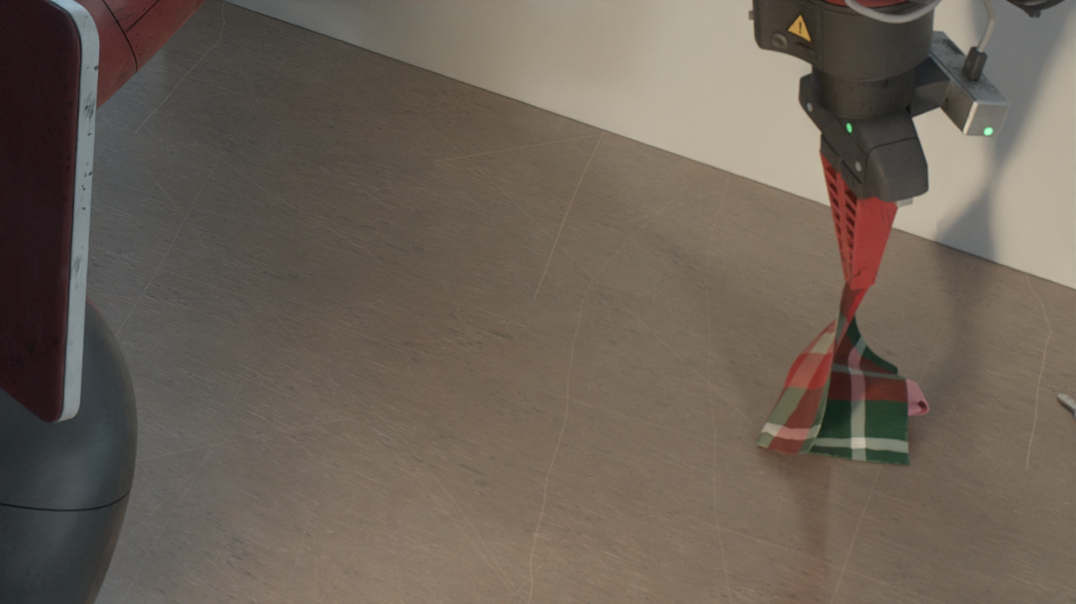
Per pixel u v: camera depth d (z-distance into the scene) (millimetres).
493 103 2372
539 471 1849
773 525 1805
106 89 1386
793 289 2097
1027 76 2097
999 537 1805
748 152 2258
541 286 2082
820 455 1885
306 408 1907
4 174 1049
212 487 1812
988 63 2113
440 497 1815
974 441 1911
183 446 1856
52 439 1167
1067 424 1938
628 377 1967
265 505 1796
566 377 1962
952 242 2170
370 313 2032
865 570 1763
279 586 1716
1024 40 2091
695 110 2277
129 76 1399
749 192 2242
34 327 1055
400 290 2065
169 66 2408
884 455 1883
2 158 1048
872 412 1905
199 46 2450
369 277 2081
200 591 1707
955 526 1814
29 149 1033
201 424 1882
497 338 2008
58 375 1054
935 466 1880
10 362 1072
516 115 2353
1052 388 1982
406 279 2081
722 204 2220
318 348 1982
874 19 1737
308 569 1734
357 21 2459
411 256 2115
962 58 1828
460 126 2328
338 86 2388
